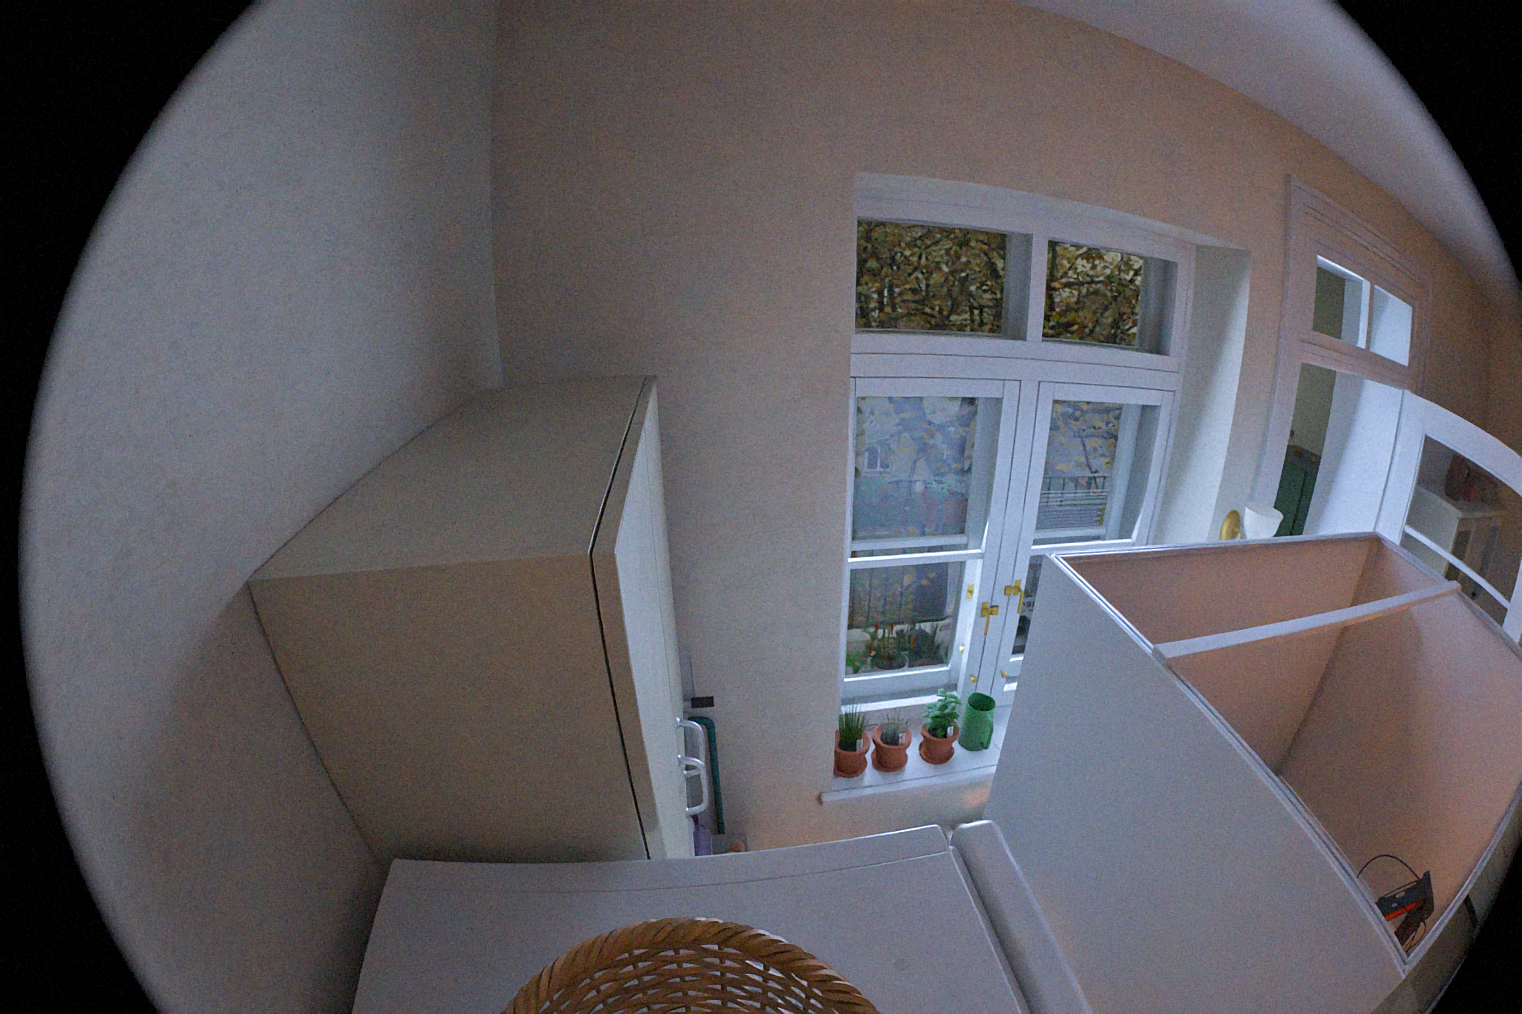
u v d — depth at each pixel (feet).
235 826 1.074
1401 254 4.445
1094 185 3.993
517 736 1.649
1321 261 5.510
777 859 1.816
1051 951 1.474
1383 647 4.226
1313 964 1.423
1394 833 3.702
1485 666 2.796
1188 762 2.421
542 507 1.719
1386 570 4.197
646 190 3.628
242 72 0.751
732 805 6.080
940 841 1.866
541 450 2.246
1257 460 5.373
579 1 2.890
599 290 3.871
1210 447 5.480
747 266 3.970
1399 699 3.952
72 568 0.573
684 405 4.323
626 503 1.770
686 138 3.510
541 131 3.303
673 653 3.843
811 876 1.758
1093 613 3.245
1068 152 3.856
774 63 3.348
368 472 2.114
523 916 1.556
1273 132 3.807
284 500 1.522
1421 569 3.683
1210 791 2.251
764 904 1.664
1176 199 4.094
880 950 1.518
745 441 4.512
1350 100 2.409
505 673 1.555
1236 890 1.985
